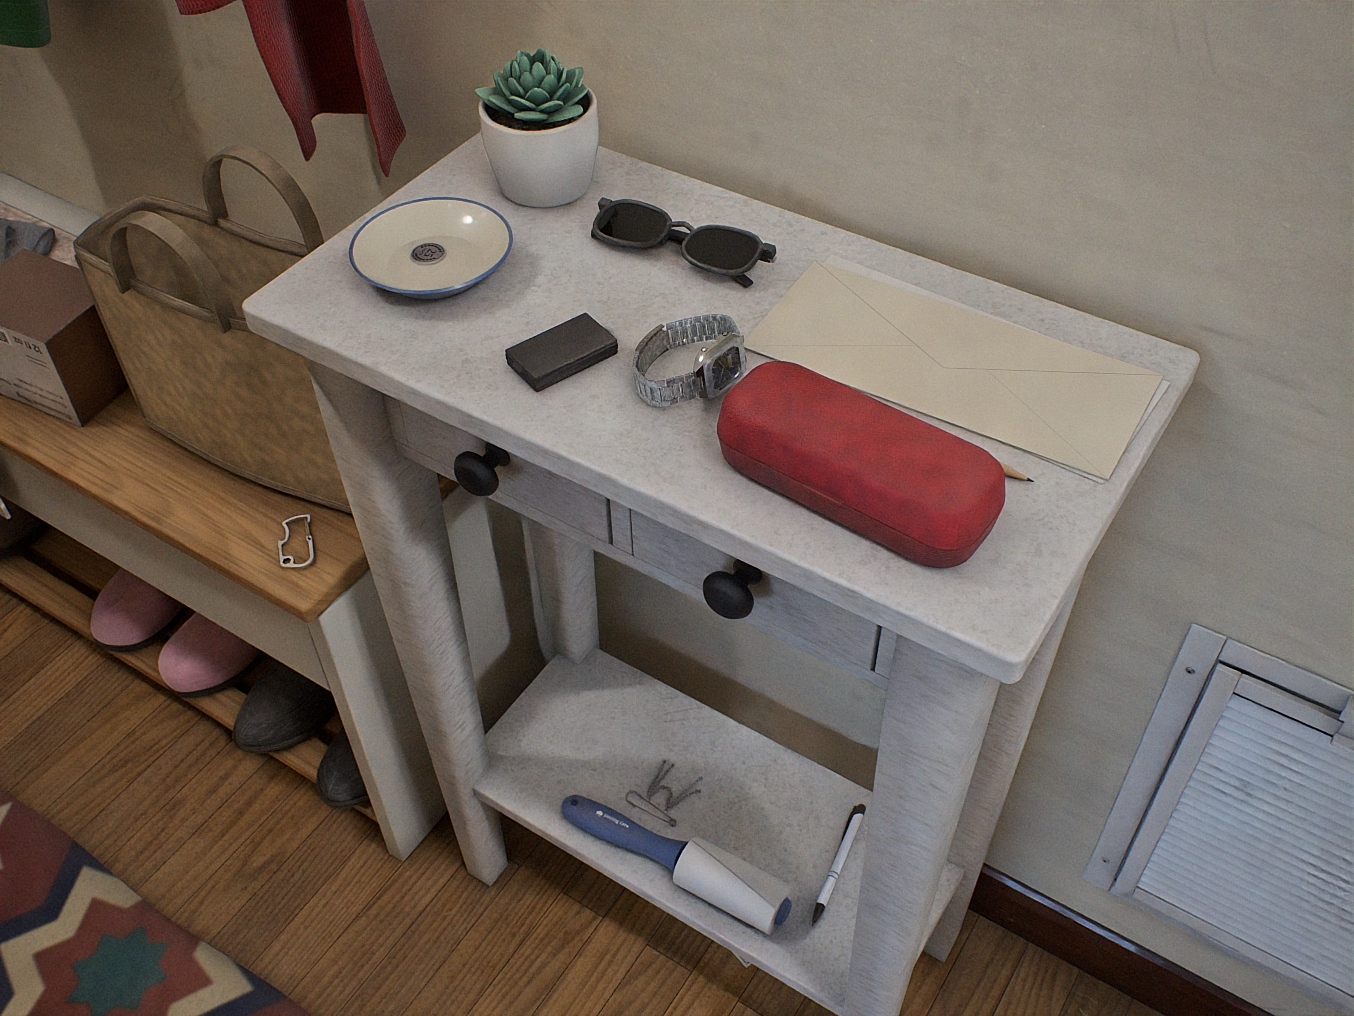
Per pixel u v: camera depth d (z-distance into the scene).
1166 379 0.810
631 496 0.761
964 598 0.693
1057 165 0.820
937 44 0.814
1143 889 1.233
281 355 1.083
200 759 1.576
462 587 1.348
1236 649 0.986
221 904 1.447
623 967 1.389
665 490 0.752
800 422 0.720
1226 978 1.265
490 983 1.380
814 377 0.746
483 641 1.432
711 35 0.904
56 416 1.309
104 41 1.321
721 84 0.926
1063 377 0.809
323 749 1.511
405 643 1.146
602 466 0.766
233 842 1.499
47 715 1.623
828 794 1.299
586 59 0.981
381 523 1.020
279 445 1.177
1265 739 1.022
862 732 1.347
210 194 1.159
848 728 1.357
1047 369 0.814
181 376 1.174
